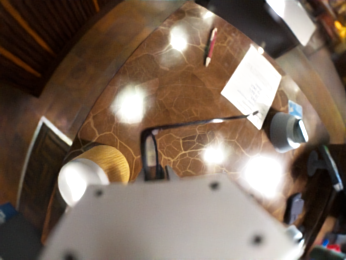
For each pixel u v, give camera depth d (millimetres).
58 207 214
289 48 384
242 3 398
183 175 278
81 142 243
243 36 347
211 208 58
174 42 300
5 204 569
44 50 690
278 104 349
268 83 346
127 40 1077
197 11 324
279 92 355
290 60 1510
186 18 314
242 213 52
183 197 67
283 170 336
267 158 325
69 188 138
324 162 314
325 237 275
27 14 338
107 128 257
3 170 679
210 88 306
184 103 291
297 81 1493
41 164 833
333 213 285
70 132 926
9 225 420
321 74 1764
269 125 334
